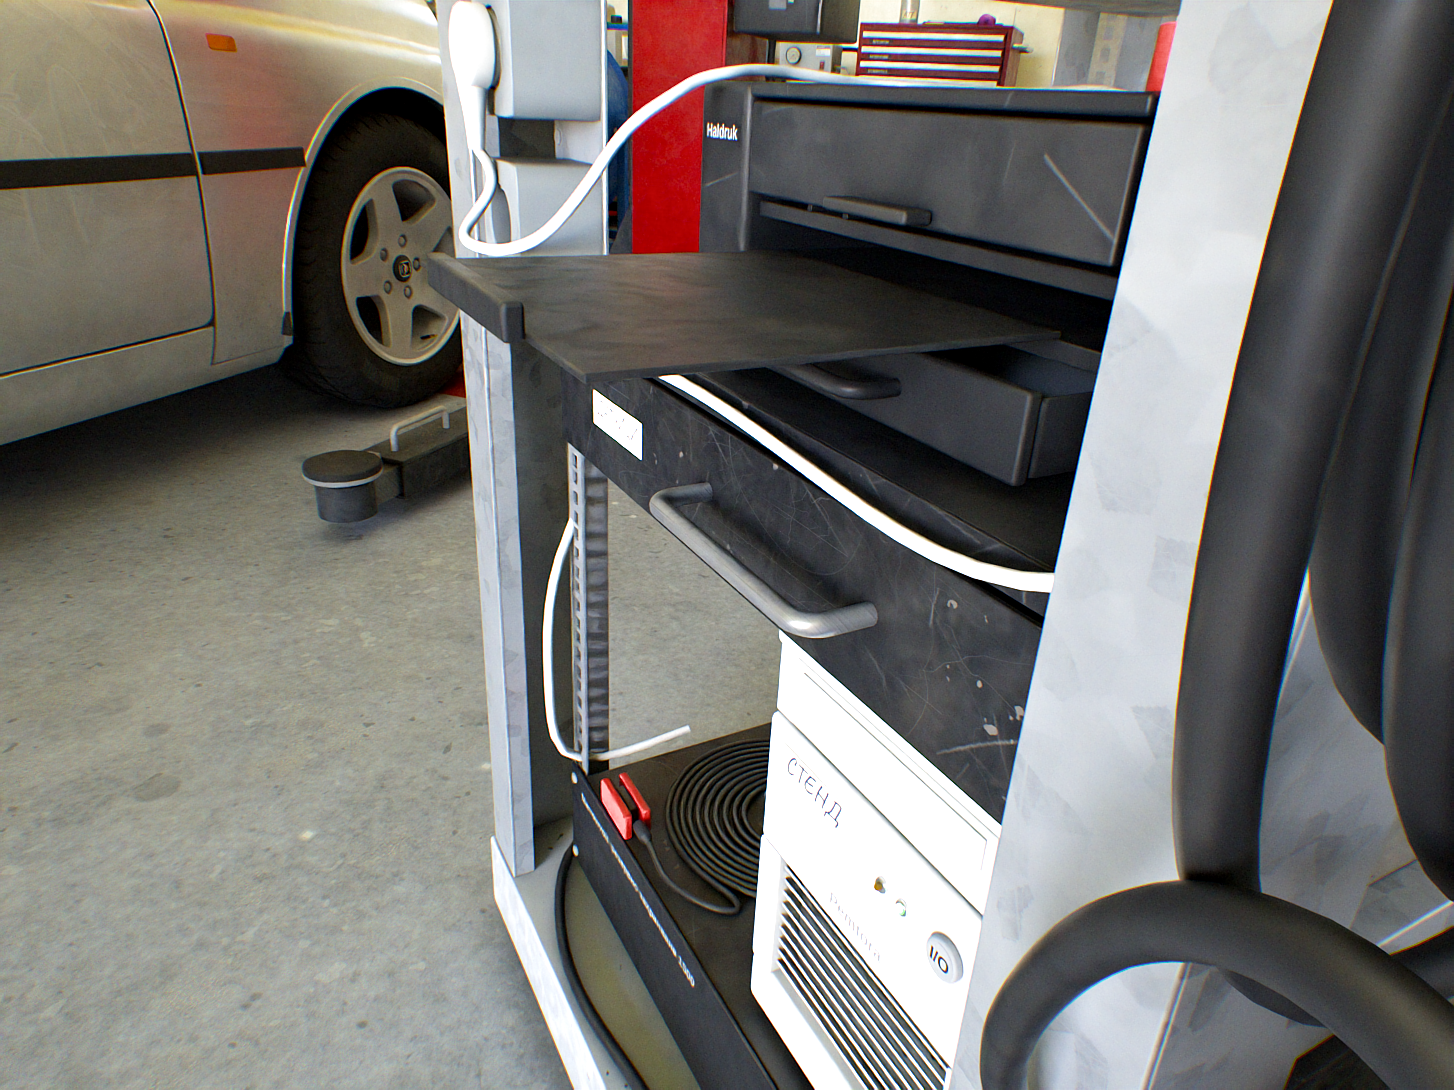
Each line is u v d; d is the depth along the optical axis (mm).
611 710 1233
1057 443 347
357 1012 822
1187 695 122
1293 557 104
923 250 416
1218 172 175
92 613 1387
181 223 1625
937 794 401
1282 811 207
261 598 1449
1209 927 128
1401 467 115
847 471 384
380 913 918
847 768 460
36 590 1438
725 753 818
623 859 721
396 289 2219
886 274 479
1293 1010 173
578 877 830
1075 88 634
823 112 447
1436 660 106
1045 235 345
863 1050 508
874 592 378
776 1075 557
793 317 356
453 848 999
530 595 785
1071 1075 250
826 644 416
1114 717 217
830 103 522
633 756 1151
